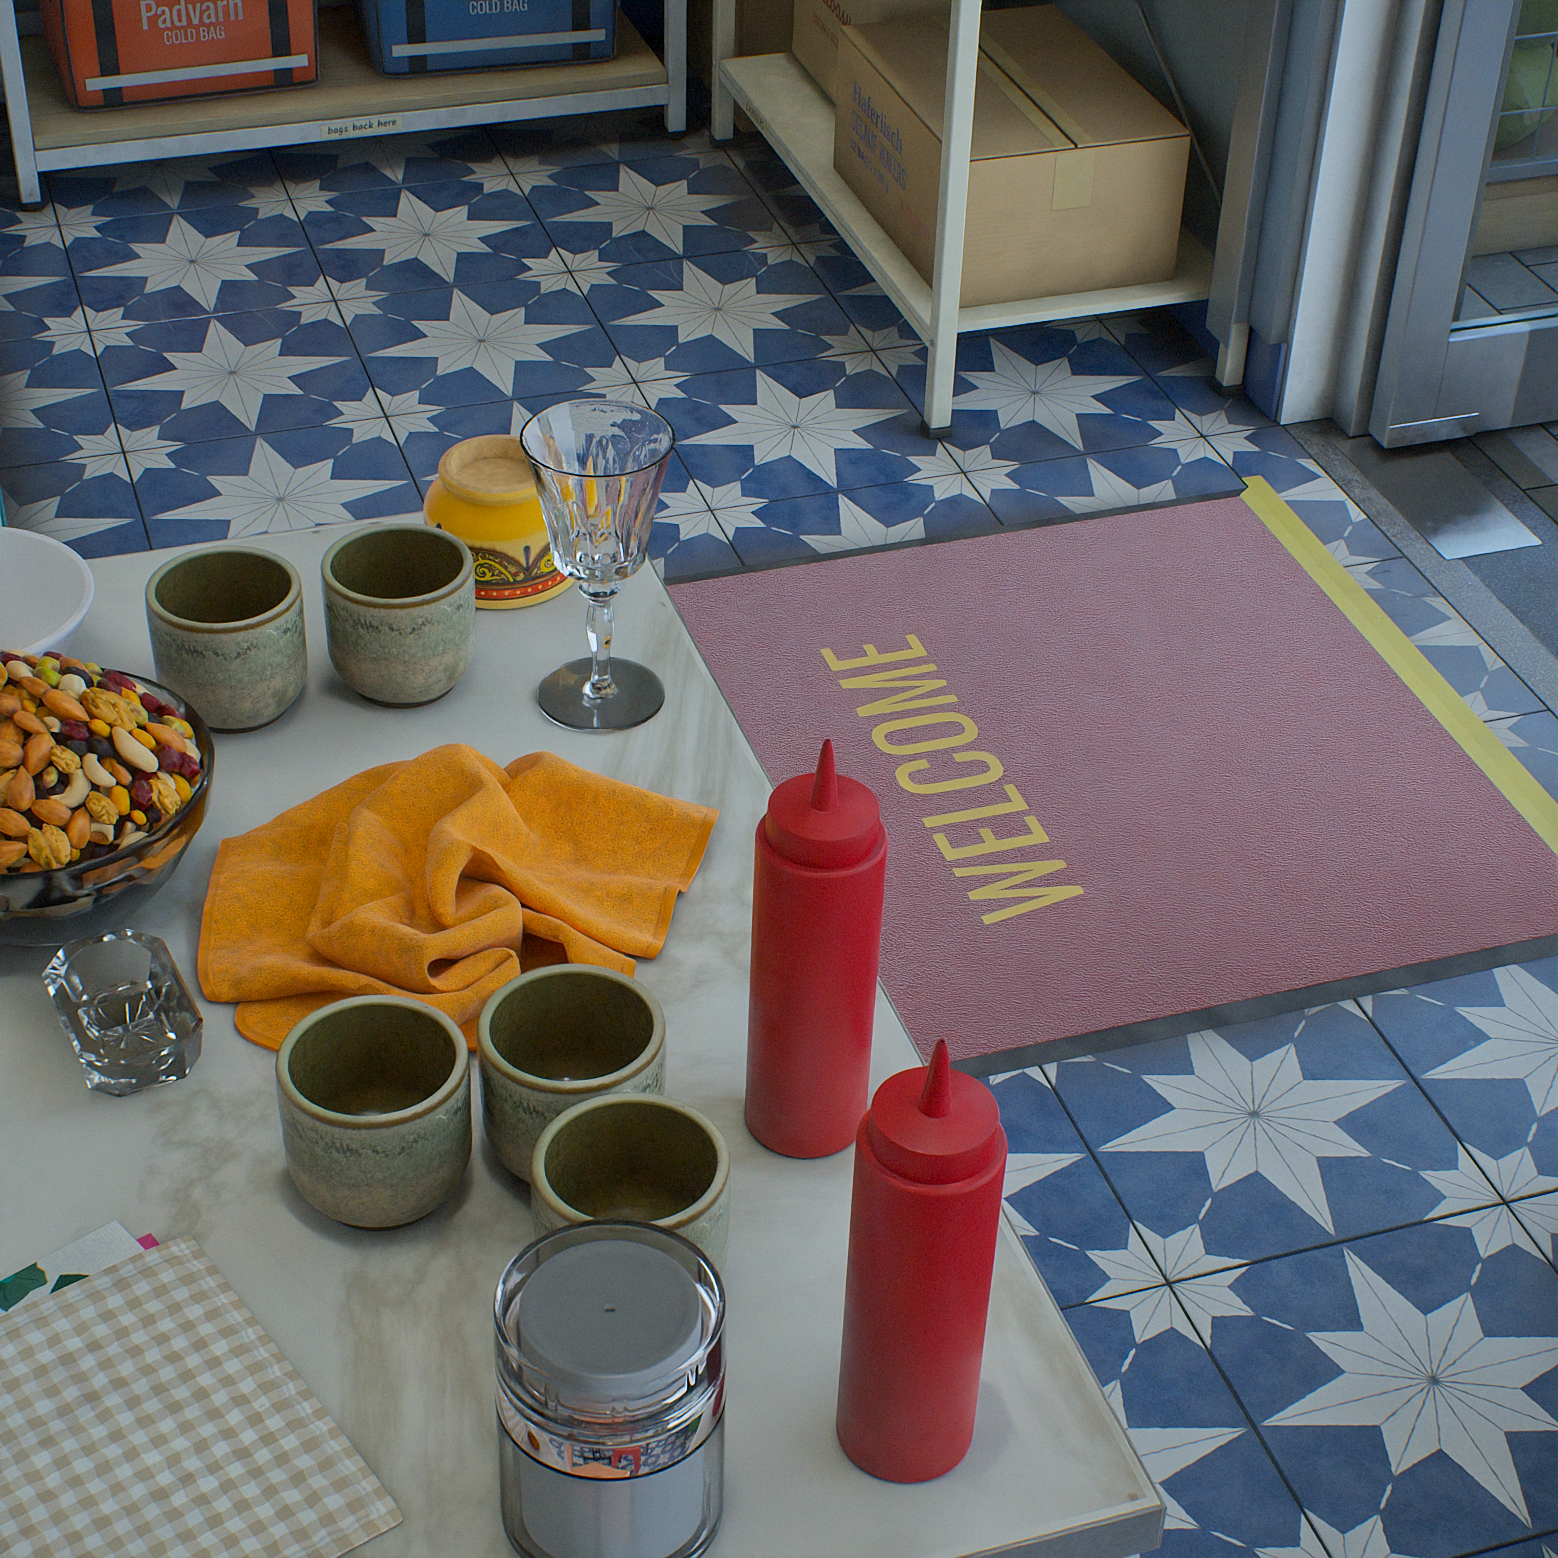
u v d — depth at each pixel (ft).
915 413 10.682
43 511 9.933
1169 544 9.944
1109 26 11.521
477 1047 3.851
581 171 12.332
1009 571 9.770
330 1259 3.829
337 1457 3.542
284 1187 3.936
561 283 11.464
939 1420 3.480
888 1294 3.345
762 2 12.361
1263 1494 6.587
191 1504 3.477
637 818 4.528
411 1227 3.881
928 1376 3.421
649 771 4.745
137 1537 3.435
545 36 12.311
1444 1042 7.884
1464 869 8.494
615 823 4.529
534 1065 4.033
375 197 12.061
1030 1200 7.339
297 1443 3.558
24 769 4.126
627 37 12.724
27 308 11.155
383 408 10.601
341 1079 3.948
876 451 10.443
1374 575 9.849
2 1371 3.639
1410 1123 7.615
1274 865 8.482
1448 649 9.486
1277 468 10.428
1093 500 10.204
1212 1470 6.640
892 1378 3.429
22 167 11.724
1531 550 10.014
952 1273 3.315
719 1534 3.478
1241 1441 6.713
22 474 10.131
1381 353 10.439
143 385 10.682
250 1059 4.144
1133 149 10.300
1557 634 9.580
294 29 11.966
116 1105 4.058
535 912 4.318
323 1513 3.473
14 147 11.665
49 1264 3.797
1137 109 10.495
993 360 11.041
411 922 4.318
